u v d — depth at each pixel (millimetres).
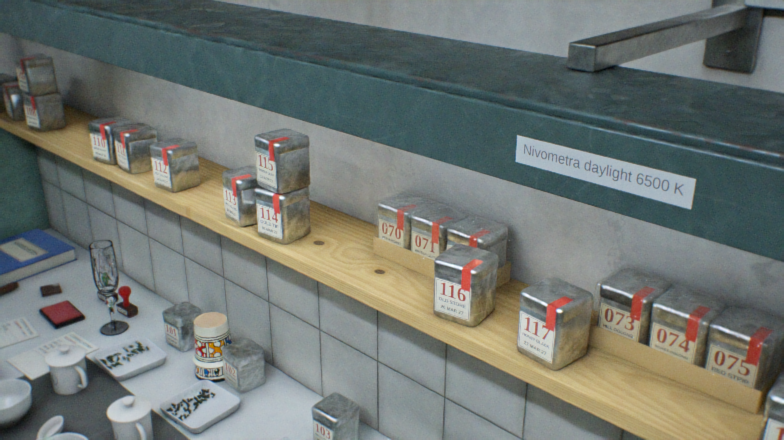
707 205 431
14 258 1958
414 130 570
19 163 2110
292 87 653
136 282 1917
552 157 492
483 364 1158
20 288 1885
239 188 1206
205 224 1288
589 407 834
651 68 856
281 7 1258
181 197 1354
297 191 1165
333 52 640
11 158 2090
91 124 1497
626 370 873
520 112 500
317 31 734
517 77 559
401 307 1003
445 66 592
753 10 758
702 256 878
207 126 1513
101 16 853
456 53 639
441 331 963
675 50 831
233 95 716
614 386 845
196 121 1536
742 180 413
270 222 1174
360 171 1240
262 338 1580
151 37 786
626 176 460
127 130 1448
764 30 764
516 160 513
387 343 1303
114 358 1602
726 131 436
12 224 2142
